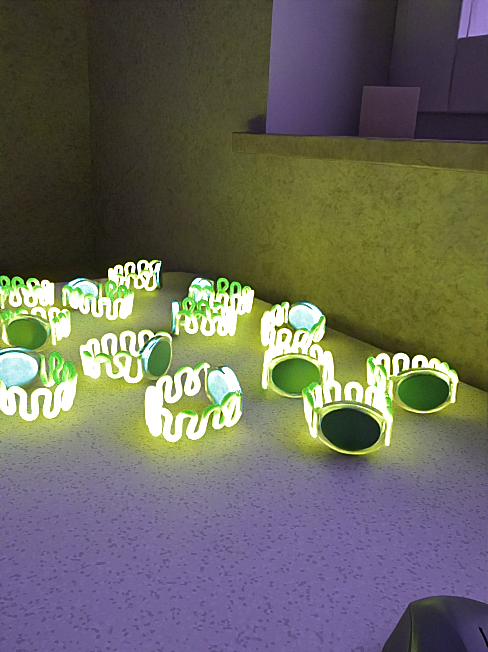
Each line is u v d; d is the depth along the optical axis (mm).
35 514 292
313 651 222
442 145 490
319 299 686
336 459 355
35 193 1153
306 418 387
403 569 266
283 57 710
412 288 573
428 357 569
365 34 770
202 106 833
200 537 281
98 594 244
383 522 299
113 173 1115
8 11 1044
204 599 244
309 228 684
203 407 414
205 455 353
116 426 382
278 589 251
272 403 426
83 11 1112
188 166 887
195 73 836
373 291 616
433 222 543
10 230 1146
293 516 300
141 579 253
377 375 434
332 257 659
